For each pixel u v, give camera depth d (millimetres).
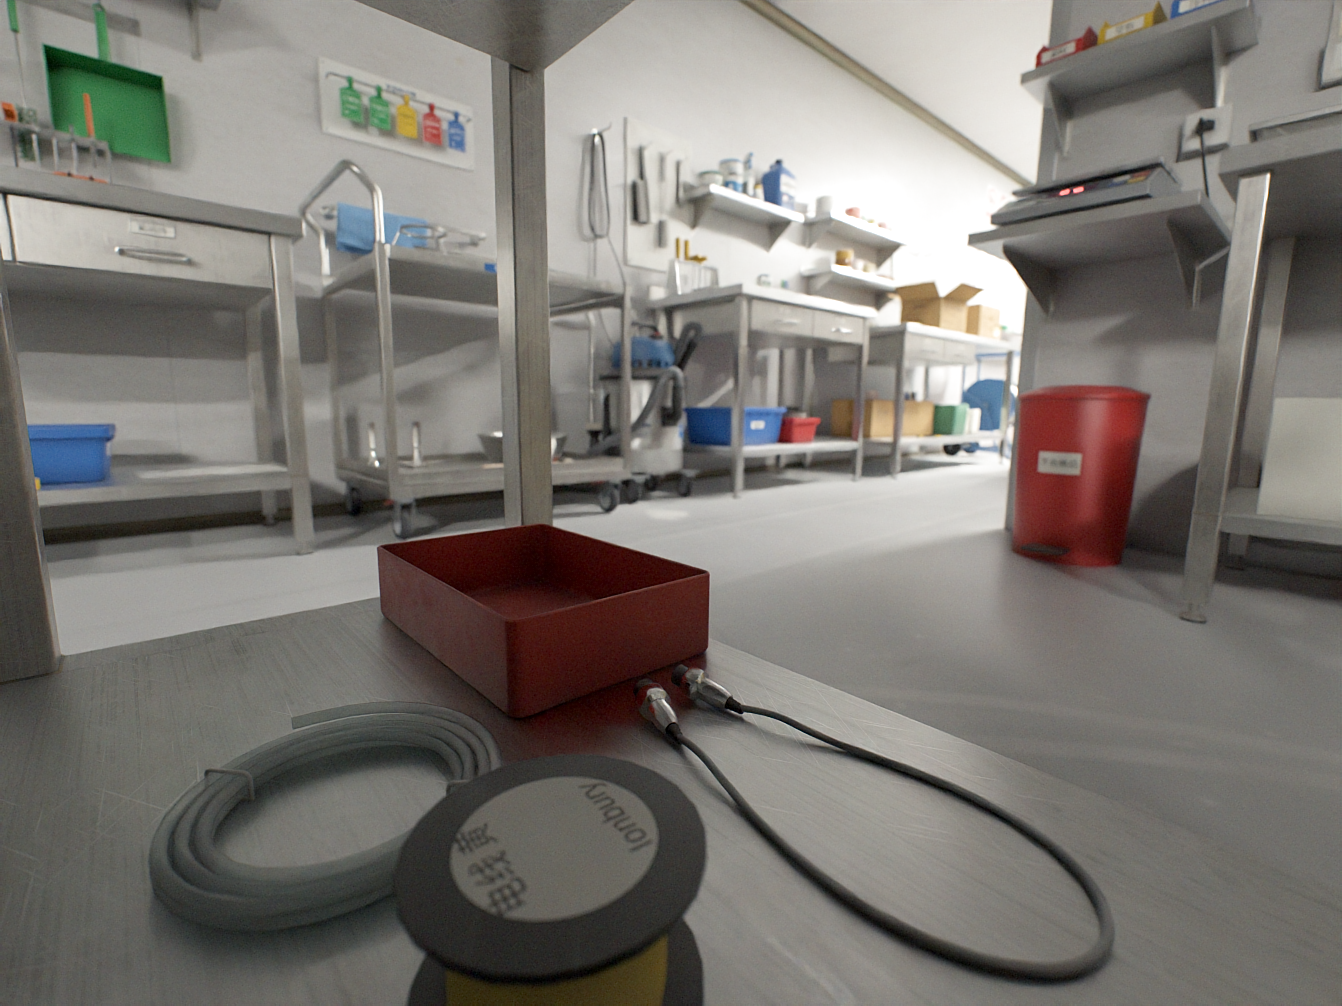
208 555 1517
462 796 202
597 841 181
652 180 2789
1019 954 202
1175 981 192
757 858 244
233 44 1761
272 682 393
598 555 543
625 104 2658
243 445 1893
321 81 1909
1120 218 1271
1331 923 214
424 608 435
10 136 1500
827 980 192
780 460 3486
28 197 1151
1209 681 862
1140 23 1407
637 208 2734
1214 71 1389
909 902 223
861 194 3893
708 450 2630
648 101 2735
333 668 415
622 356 2064
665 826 189
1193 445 1554
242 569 1394
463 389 2334
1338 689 840
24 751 313
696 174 2970
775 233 3328
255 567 1412
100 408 1668
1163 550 1619
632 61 2655
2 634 385
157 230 1276
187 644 454
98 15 1537
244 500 1912
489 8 476
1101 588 1306
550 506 640
